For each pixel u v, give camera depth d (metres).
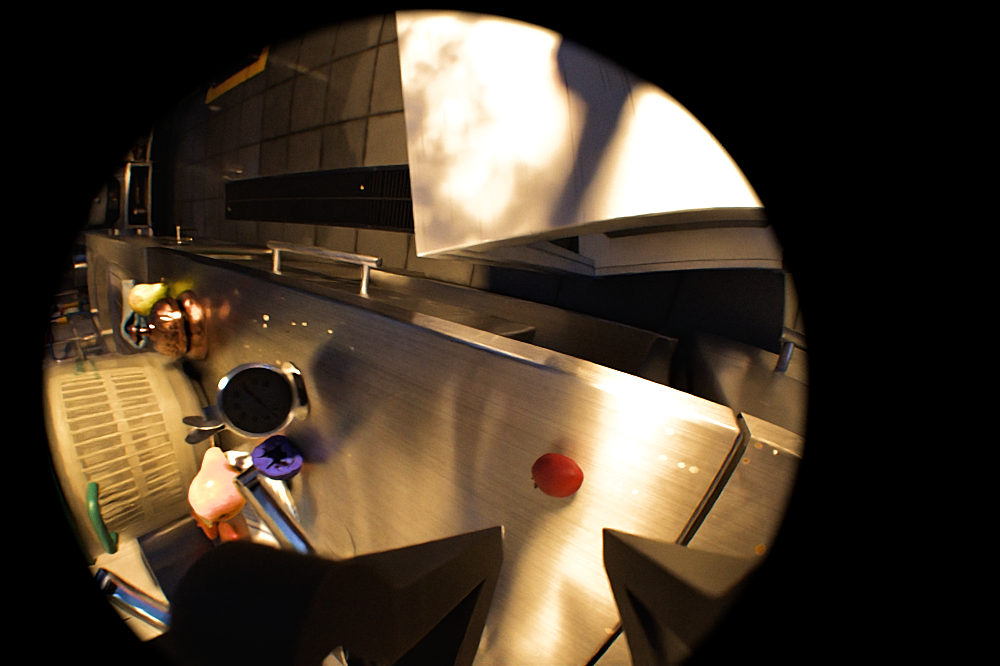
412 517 0.262
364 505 0.300
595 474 0.166
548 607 0.202
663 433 0.142
